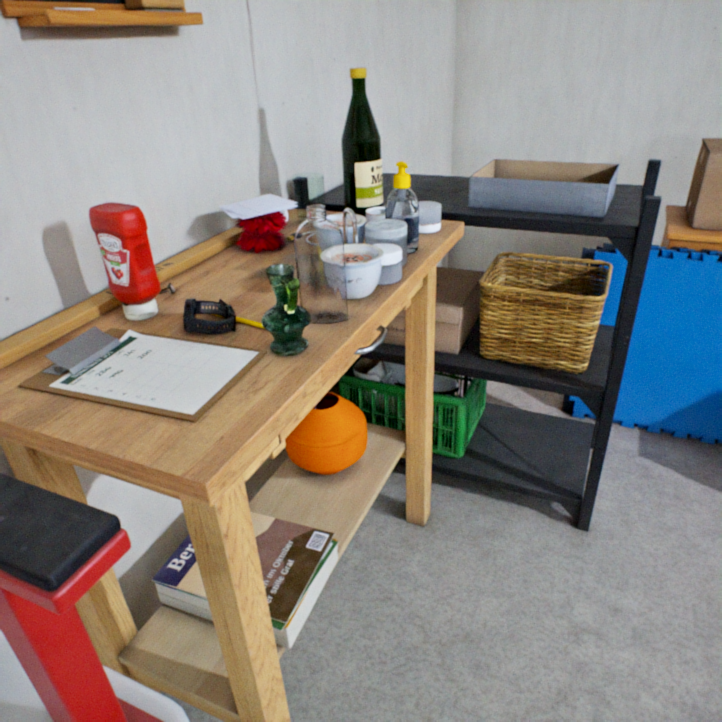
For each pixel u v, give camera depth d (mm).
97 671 365
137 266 811
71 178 877
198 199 1145
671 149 2304
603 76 2282
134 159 981
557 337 1508
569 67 2315
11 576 260
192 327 787
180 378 696
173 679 949
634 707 1146
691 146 2271
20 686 453
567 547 1506
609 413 1355
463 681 1208
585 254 1845
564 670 1219
